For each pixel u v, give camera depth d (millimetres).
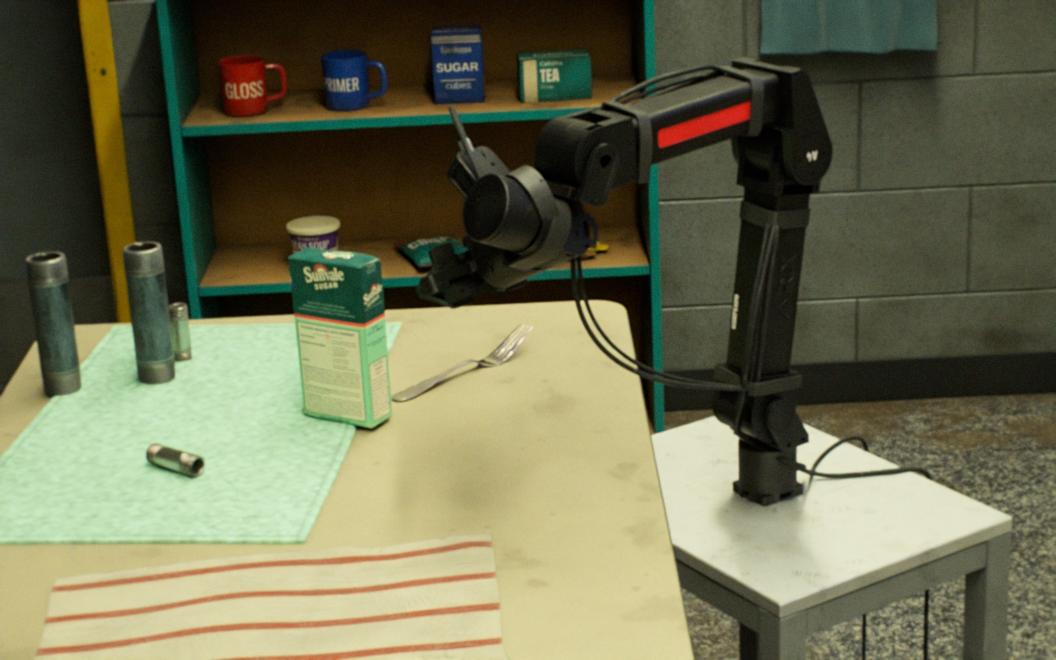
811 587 1866
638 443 1985
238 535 1814
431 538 1800
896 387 4014
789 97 1894
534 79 3566
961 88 3812
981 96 3818
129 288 2154
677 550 1964
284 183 3827
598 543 1775
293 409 2101
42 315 2134
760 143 1939
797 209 1955
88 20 3722
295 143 3800
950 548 1951
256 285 3626
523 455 1969
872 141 3844
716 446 2191
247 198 3835
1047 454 3739
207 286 3625
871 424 3912
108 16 3722
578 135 1772
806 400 4018
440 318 2368
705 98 1850
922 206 3891
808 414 3975
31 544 1824
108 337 2343
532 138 3808
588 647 1597
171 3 3487
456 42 3557
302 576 1736
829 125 3831
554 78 3568
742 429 2009
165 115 3794
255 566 1758
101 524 1849
